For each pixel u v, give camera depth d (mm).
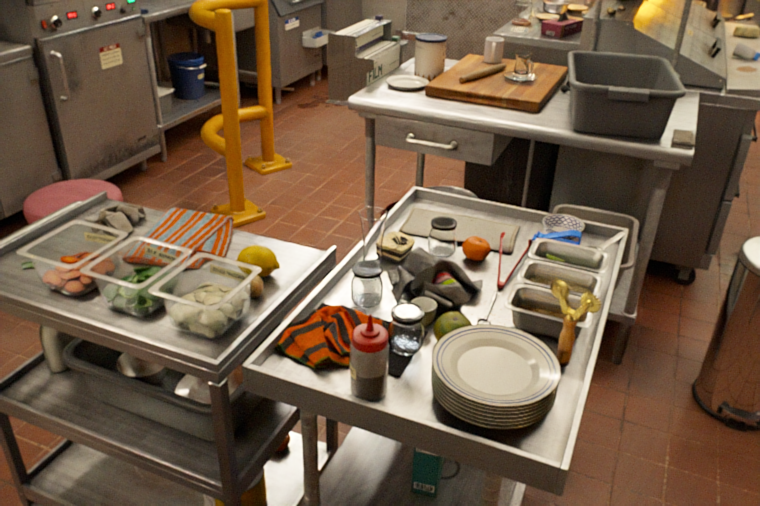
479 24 5969
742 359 2301
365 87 2719
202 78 4679
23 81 3228
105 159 3762
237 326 1414
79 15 3391
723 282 3250
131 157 3959
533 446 1157
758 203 4029
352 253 1646
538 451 1148
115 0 3583
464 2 5935
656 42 2815
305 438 1329
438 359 1243
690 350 2786
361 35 2768
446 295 1476
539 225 1863
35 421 1648
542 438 1174
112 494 1846
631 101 2207
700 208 2977
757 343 2247
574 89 2282
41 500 1831
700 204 2970
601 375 2635
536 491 2141
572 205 3036
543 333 1415
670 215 3044
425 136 2533
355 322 1393
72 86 3443
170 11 4038
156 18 3943
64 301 1476
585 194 3157
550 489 1107
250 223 3648
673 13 3395
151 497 1840
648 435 2365
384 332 1207
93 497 1835
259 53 3946
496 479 1177
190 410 1482
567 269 1540
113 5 3573
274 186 4064
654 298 3116
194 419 1541
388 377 1302
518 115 2449
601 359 2721
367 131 2654
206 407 1474
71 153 3531
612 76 2600
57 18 3256
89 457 1956
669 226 3068
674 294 3150
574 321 1281
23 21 3206
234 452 1413
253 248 1554
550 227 1823
